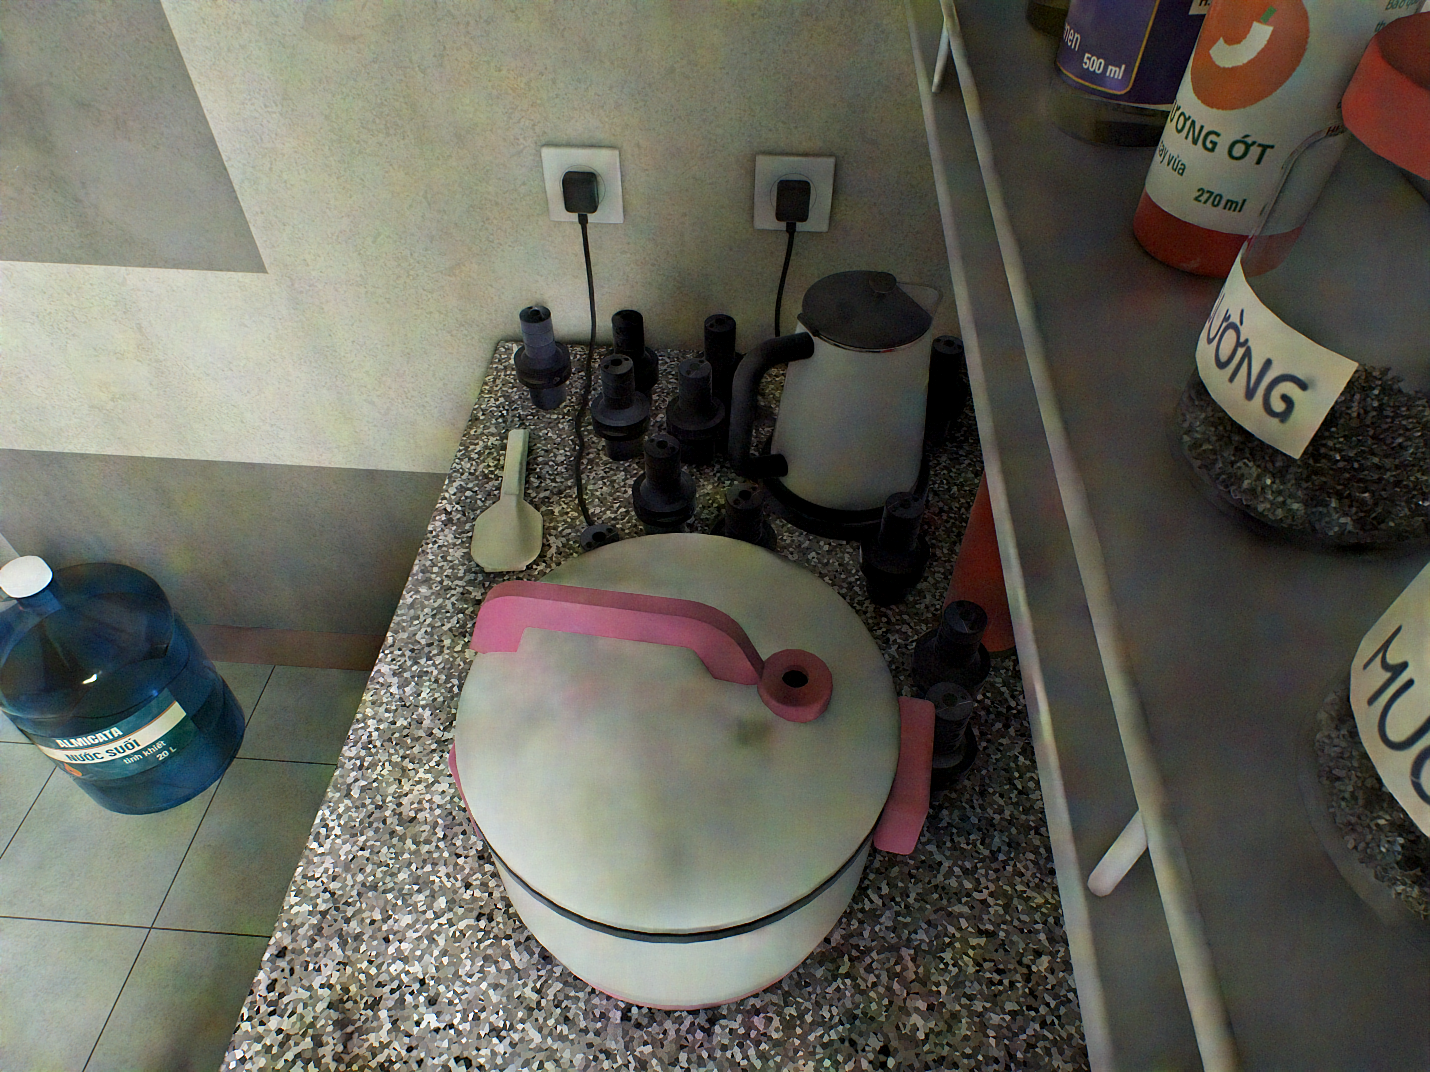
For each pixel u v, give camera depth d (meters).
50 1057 1.354
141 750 1.478
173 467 1.421
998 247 0.375
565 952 0.582
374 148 1.022
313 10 0.923
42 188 1.090
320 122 1.006
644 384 1.039
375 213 1.080
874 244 1.061
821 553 0.935
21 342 1.263
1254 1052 0.180
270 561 1.573
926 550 0.857
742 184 1.020
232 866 1.543
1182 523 0.274
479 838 0.734
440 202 1.064
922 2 0.560
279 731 1.713
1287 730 0.227
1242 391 0.252
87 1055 1.356
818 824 0.505
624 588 0.595
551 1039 0.638
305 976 0.665
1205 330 0.274
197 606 1.685
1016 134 0.443
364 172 1.044
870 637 0.596
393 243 1.107
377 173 1.044
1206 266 0.354
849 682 0.558
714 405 0.989
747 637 0.528
